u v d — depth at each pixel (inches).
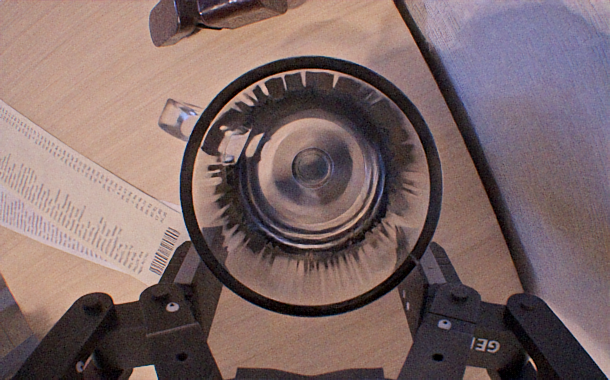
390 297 10.88
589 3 4.09
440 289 4.27
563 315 9.75
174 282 4.39
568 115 5.98
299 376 3.28
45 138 10.19
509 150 9.02
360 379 3.25
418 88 10.16
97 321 3.64
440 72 10.84
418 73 10.11
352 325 10.98
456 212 10.59
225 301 10.86
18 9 9.65
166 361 3.00
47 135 10.18
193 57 10.00
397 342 11.06
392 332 11.02
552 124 6.63
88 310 3.77
